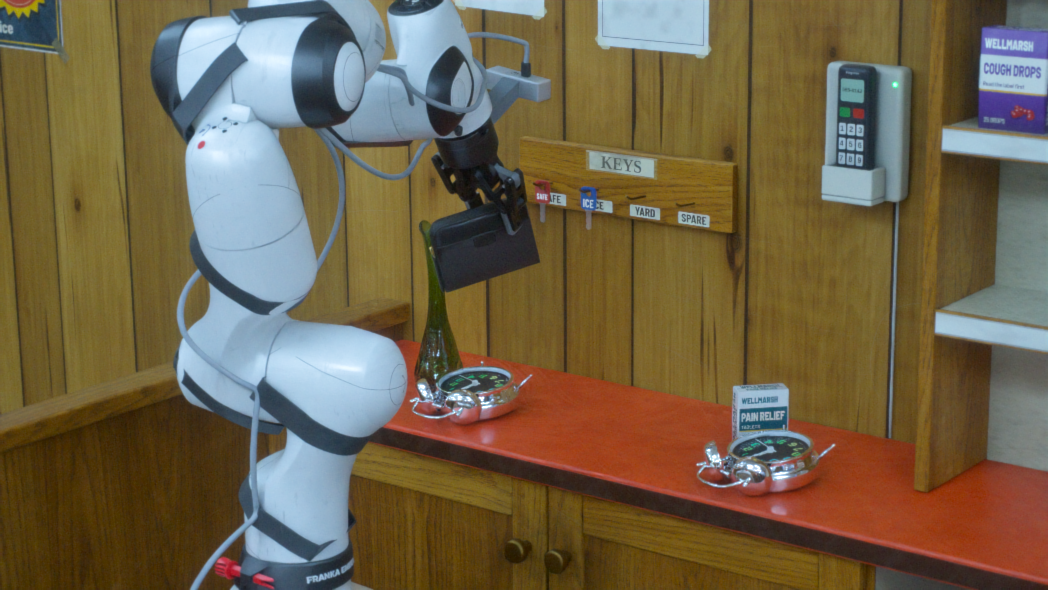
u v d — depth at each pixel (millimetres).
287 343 2261
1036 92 2485
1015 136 2489
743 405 2782
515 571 2885
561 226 3131
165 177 3616
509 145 3159
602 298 3112
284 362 2252
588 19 3029
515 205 2716
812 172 2860
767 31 2858
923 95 2739
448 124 2533
